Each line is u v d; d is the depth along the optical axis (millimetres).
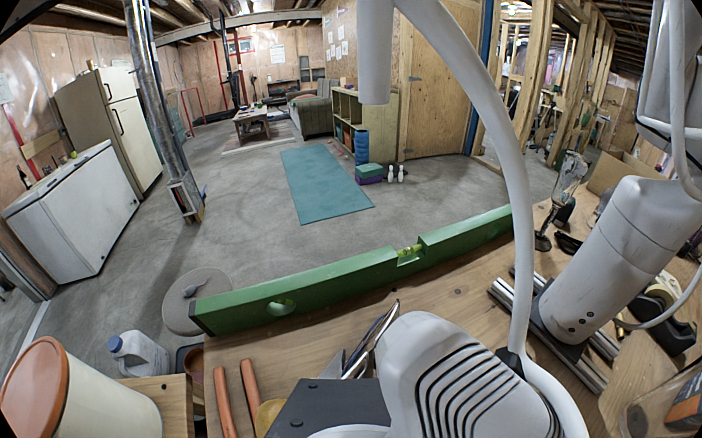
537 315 230
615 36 1473
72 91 1014
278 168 2455
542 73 1514
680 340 111
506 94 4035
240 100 5888
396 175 2187
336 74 3602
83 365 108
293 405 94
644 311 187
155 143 2751
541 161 2729
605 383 139
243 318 247
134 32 746
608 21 1355
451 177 2206
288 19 3478
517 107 1807
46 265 826
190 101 5317
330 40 3403
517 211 54
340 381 126
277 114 5137
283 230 1589
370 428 63
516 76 3617
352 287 289
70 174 935
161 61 3424
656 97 63
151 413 159
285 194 1989
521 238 56
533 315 231
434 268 340
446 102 2226
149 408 163
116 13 1295
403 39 1683
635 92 2543
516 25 3033
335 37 3151
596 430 110
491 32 1694
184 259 1348
